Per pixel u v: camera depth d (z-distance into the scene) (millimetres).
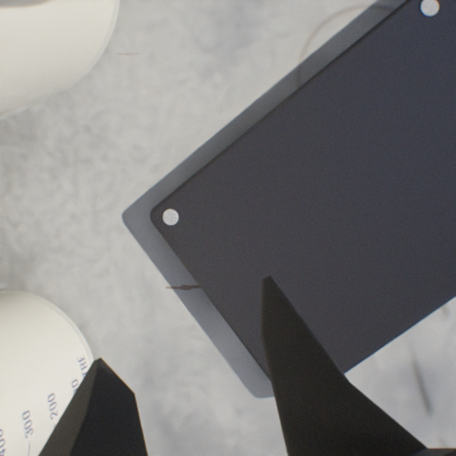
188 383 505
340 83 436
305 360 158
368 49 430
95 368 191
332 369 153
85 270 511
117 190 497
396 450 132
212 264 471
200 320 496
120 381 196
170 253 495
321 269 455
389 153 436
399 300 447
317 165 447
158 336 505
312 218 452
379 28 427
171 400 510
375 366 473
